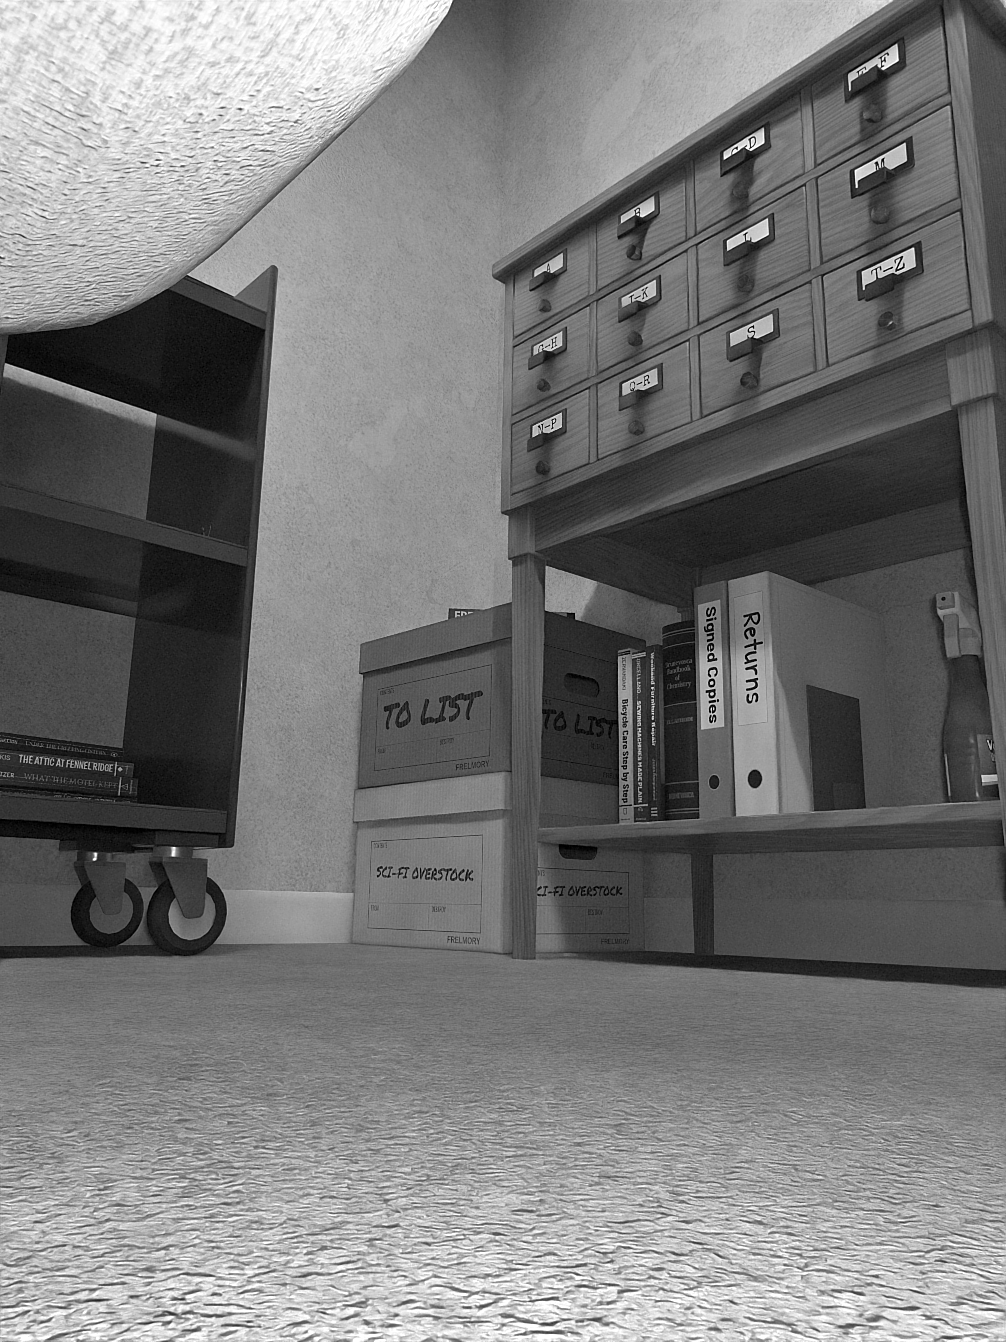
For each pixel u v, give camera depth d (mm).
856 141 1138
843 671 1322
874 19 1127
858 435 1097
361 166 2138
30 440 1591
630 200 1398
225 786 1304
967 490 991
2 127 95
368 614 1967
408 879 1677
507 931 1500
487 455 2249
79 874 1466
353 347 2047
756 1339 159
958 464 1303
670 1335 160
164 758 1452
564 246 1486
